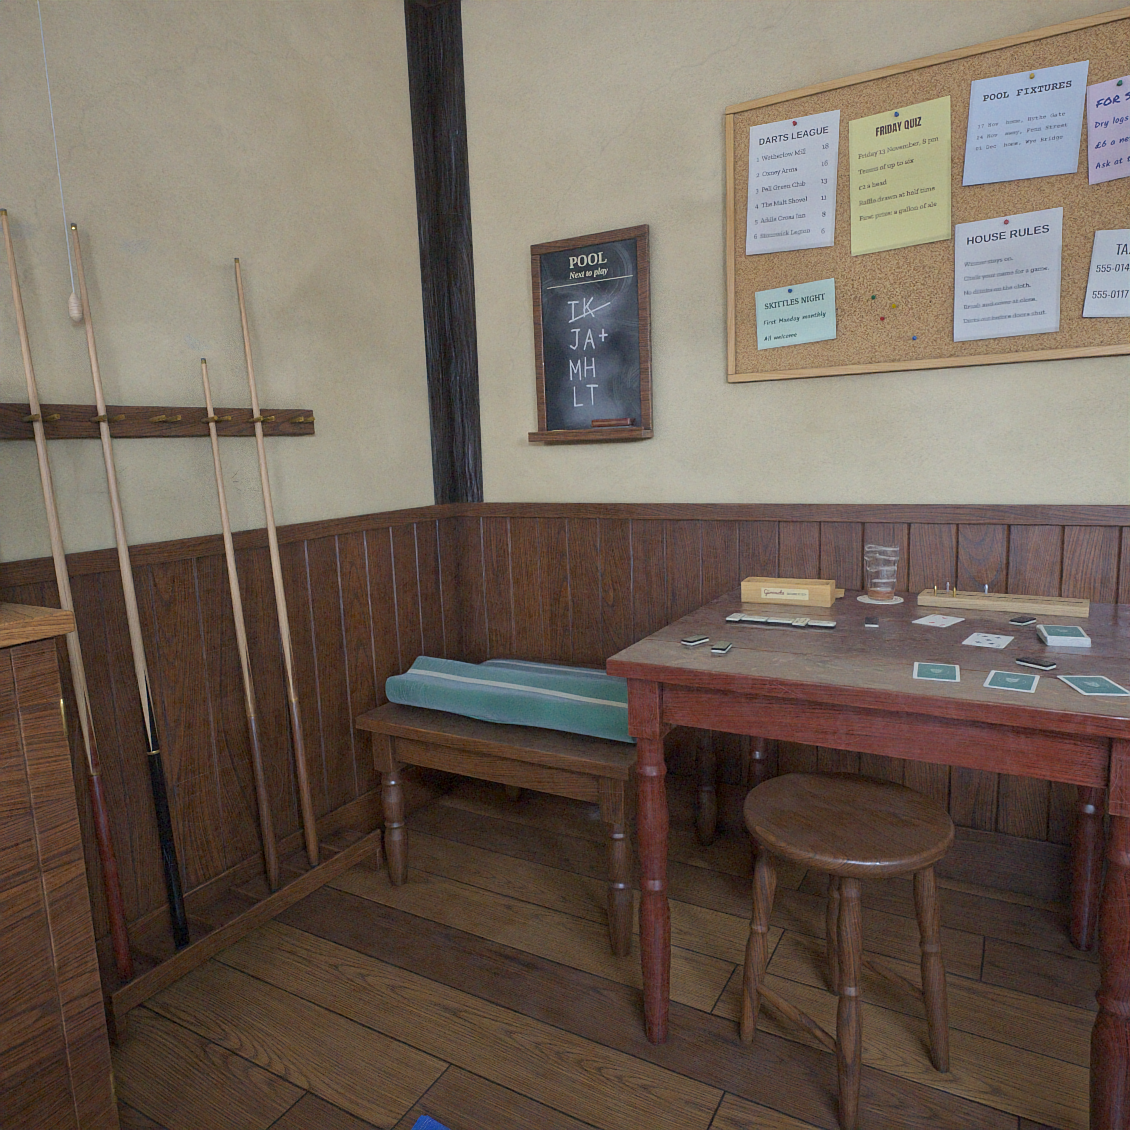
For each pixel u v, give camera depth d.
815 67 1.867
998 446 1.794
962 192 1.746
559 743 1.741
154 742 1.615
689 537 2.192
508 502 2.460
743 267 2.001
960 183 1.745
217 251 1.791
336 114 2.075
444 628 2.549
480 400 2.466
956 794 1.945
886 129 1.800
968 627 1.478
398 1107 1.350
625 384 2.193
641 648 1.418
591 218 2.198
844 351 1.912
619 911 1.695
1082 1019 1.490
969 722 1.130
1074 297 1.674
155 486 1.686
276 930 1.865
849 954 1.243
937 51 1.743
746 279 2.002
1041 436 1.751
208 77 1.755
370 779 2.283
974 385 1.800
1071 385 1.710
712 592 2.182
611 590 2.336
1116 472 1.693
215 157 1.777
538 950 1.754
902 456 1.895
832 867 1.216
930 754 1.162
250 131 1.853
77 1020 1.103
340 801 2.185
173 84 1.685
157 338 1.677
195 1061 1.470
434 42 2.349
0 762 1.012
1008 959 1.665
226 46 1.790
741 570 2.133
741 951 1.724
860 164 1.835
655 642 1.456
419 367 2.394
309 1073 1.431
